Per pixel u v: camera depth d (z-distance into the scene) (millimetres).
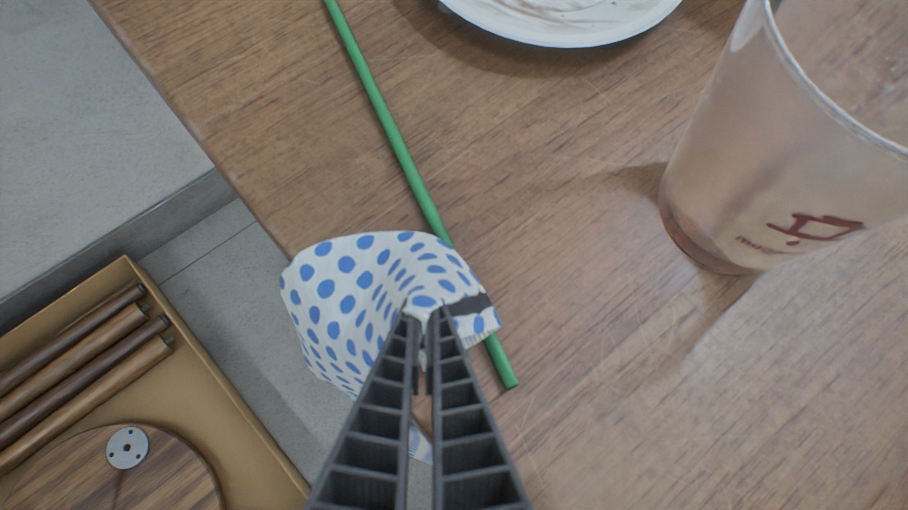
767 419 233
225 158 261
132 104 710
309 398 885
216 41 283
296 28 289
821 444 231
